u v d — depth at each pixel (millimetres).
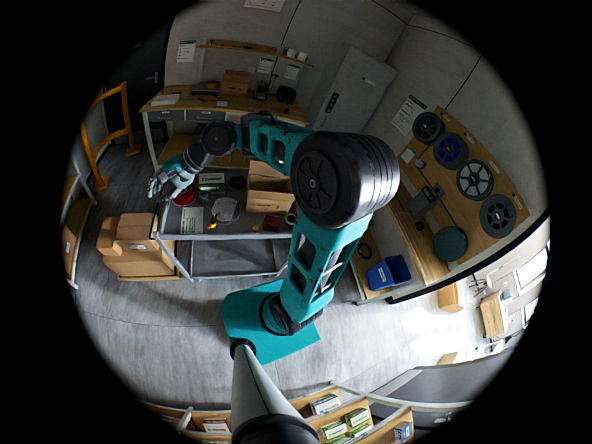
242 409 68
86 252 820
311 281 244
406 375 1225
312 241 214
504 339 1603
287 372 1104
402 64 1407
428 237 1299
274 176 880
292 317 358
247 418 56
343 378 1185
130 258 786
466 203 1044
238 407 73
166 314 1013
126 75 848
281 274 1582
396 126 1692
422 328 1736
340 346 1362
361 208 148
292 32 1239
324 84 1687
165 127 1755
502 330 1552
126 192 1349
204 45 1021
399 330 1632
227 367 980
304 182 177
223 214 747
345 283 1761
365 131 2177
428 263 1108
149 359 737
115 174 1366
